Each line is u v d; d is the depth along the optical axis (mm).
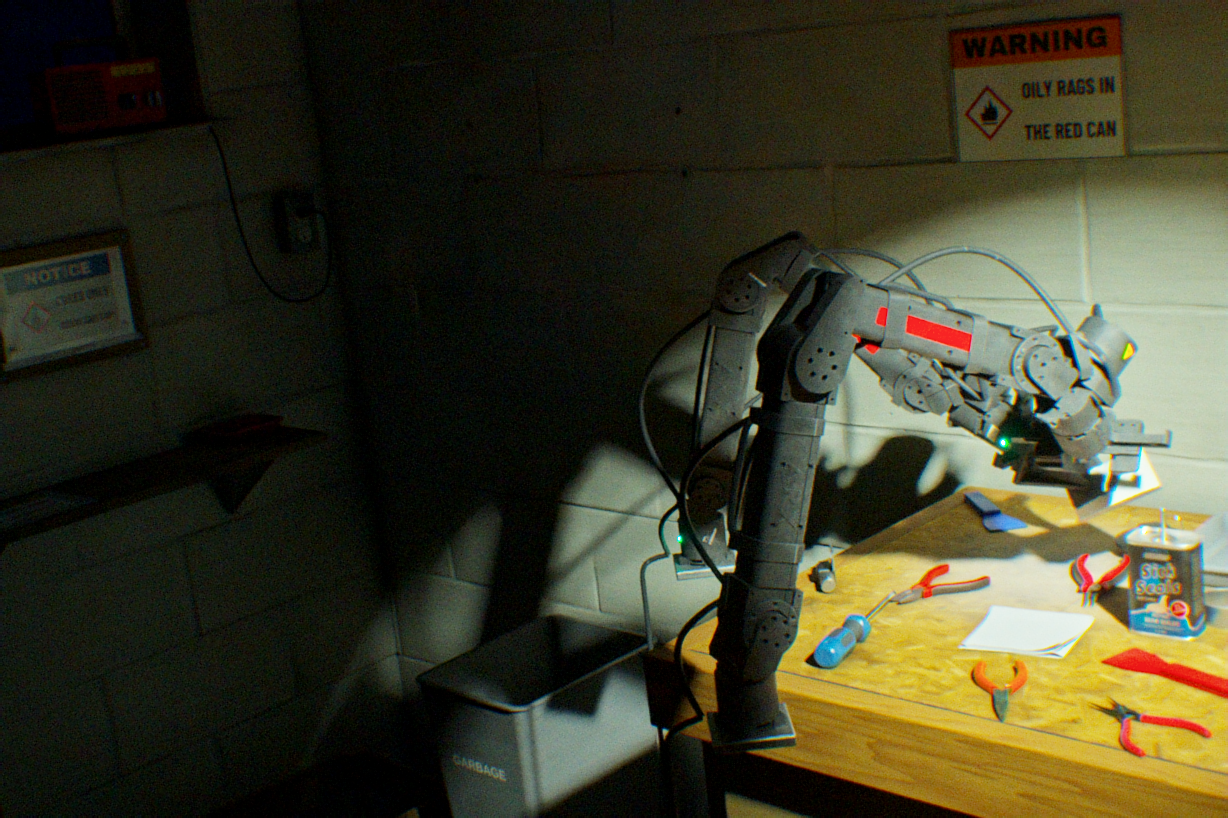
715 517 2121
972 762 1587
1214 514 2141
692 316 2694
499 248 2981
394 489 3378
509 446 3092
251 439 3079
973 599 1924
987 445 2358
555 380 2959
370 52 3101
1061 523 2152
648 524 2882
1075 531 2115
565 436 2977
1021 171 2216
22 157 2794
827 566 2030
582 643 3017
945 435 2407
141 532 3047
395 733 3521
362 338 3331
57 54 2914
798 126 2456
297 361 3272
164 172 3030
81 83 2916
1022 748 1542
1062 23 2123
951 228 2313
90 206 2929
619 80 2682
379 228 3210
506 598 3208
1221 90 2004
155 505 3064
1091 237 2169
